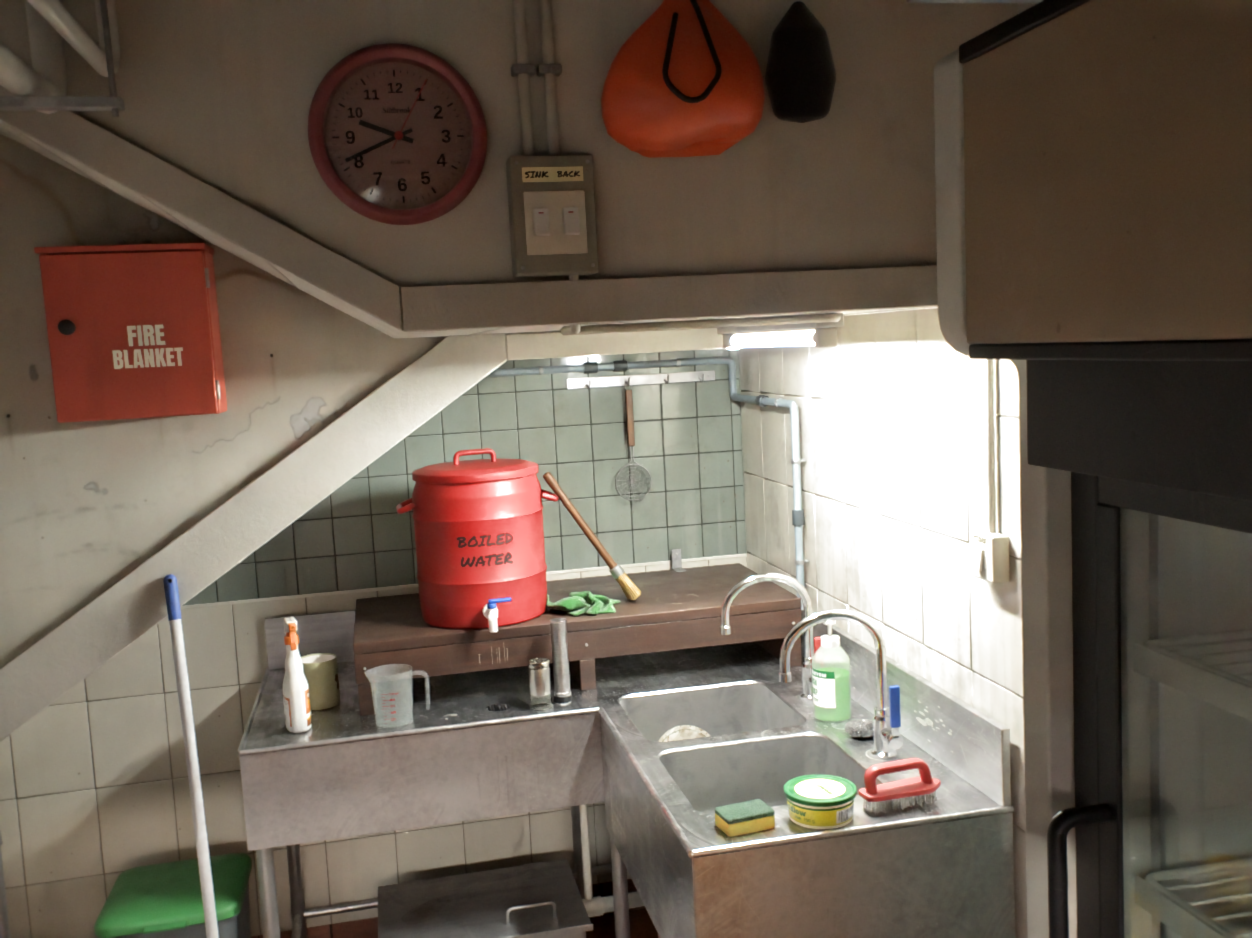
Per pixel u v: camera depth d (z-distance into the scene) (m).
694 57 1.755
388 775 2.739
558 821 3.607
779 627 3.086
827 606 3.002
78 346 2.351
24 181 2.437
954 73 0.904
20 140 2.176
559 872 3.212
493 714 2.834
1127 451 0.819
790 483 3.206
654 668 3.157
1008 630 2.128
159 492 2.553
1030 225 0.823
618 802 2.675
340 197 1.727
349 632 3.384
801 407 3.079
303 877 3.458
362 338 2.611
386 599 3.344
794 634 2.358
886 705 2.418
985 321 0.892
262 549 3.338
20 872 3.290
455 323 1.792
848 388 2.764
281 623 3.341
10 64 1.367
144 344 2.376
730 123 1.800
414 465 3.405
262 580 3.347
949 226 0.928
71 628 2.523
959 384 2.238
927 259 1.968
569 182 1.777
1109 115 0.730
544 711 2.836
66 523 2.520
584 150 1.829
